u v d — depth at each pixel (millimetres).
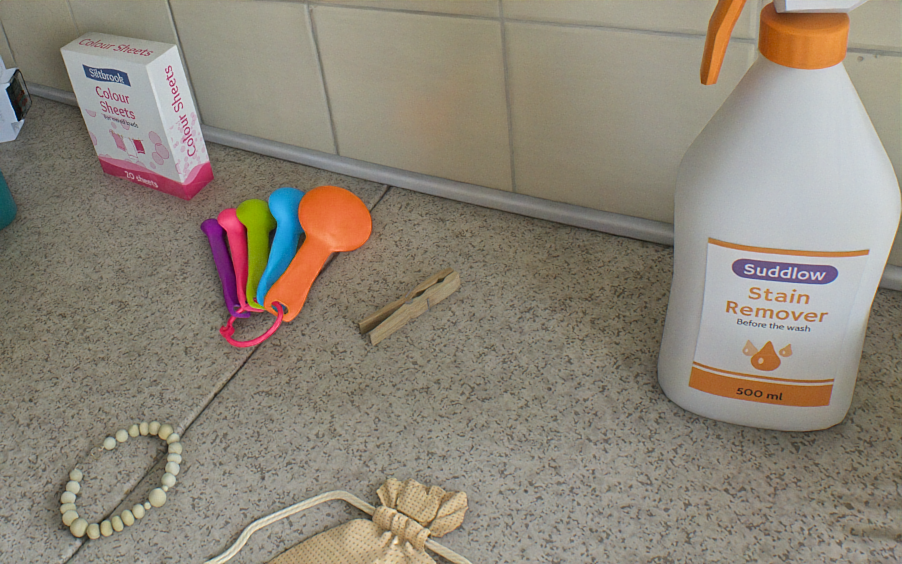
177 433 395
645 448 320
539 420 351
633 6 399
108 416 413
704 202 284
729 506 282
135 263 543
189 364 441
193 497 353
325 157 600
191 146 601
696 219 289
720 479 295
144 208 607
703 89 392
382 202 549
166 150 589
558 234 473
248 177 618
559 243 465
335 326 446
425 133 532
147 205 610
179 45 662
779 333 284
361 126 569
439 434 358
